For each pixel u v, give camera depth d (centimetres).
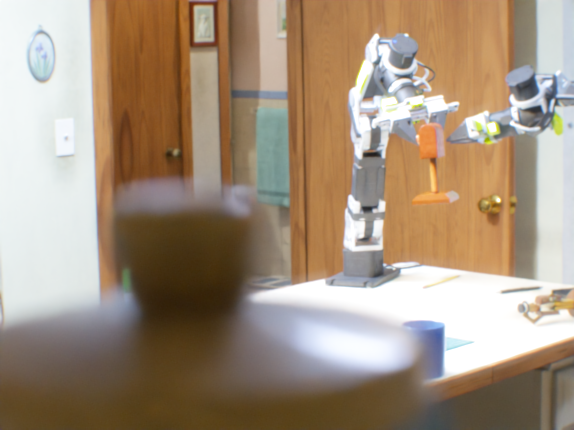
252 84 839.5
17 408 22.4
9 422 22.6
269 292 27.2
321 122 498.8
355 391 22.7
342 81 488.8
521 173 457.2
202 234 24.3
